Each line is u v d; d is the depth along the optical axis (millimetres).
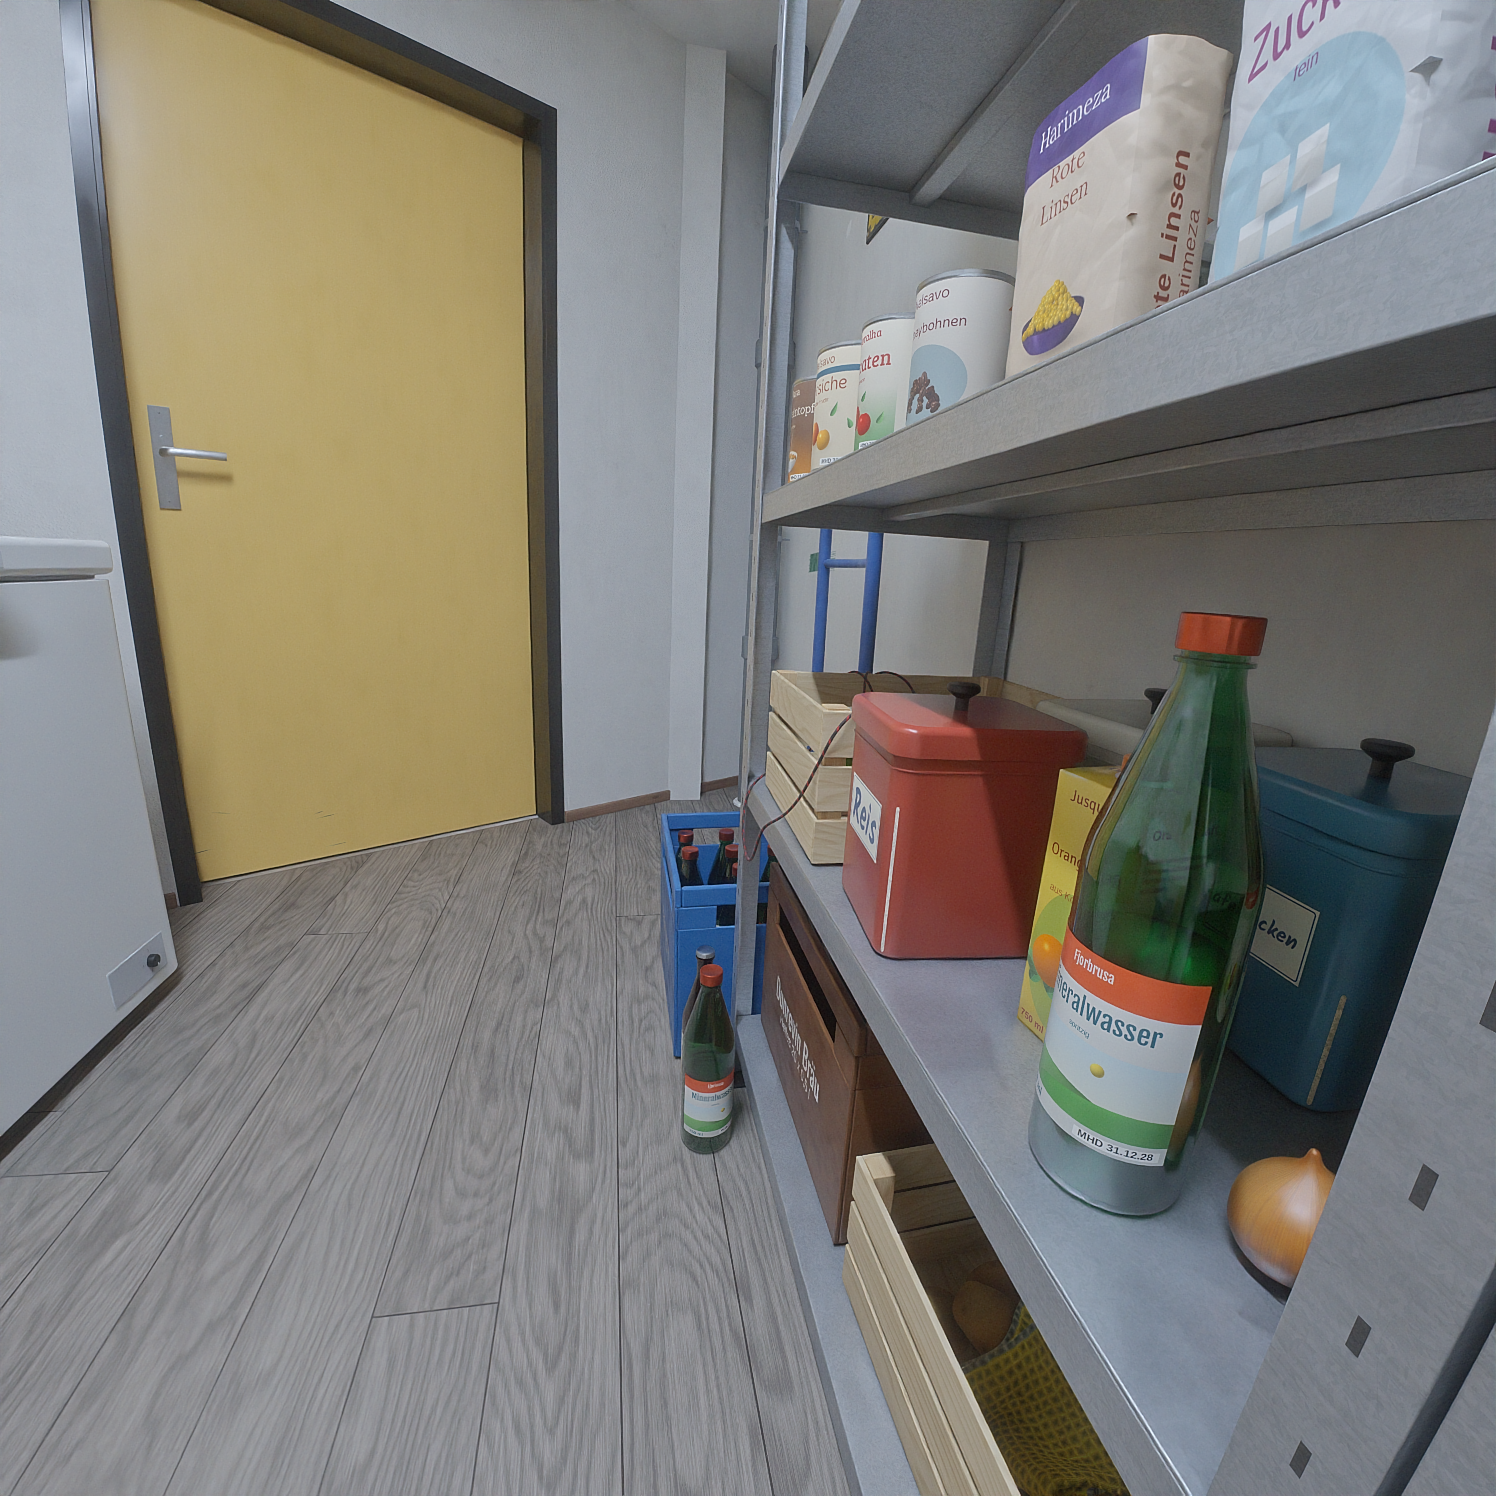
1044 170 355
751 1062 1020
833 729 679
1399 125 191
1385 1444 155
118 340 1302
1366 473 480
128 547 1386
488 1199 897
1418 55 185
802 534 2169
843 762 696
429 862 1906
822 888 667
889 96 681
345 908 1629
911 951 542
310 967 1385
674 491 2273
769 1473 624
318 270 1581
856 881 611
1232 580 645
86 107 1189
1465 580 456
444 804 2084
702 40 1928
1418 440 320
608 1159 974
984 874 530
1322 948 383
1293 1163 293
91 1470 577
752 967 1111
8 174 1149
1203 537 677
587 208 1872
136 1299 730
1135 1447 242
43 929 962
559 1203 899
